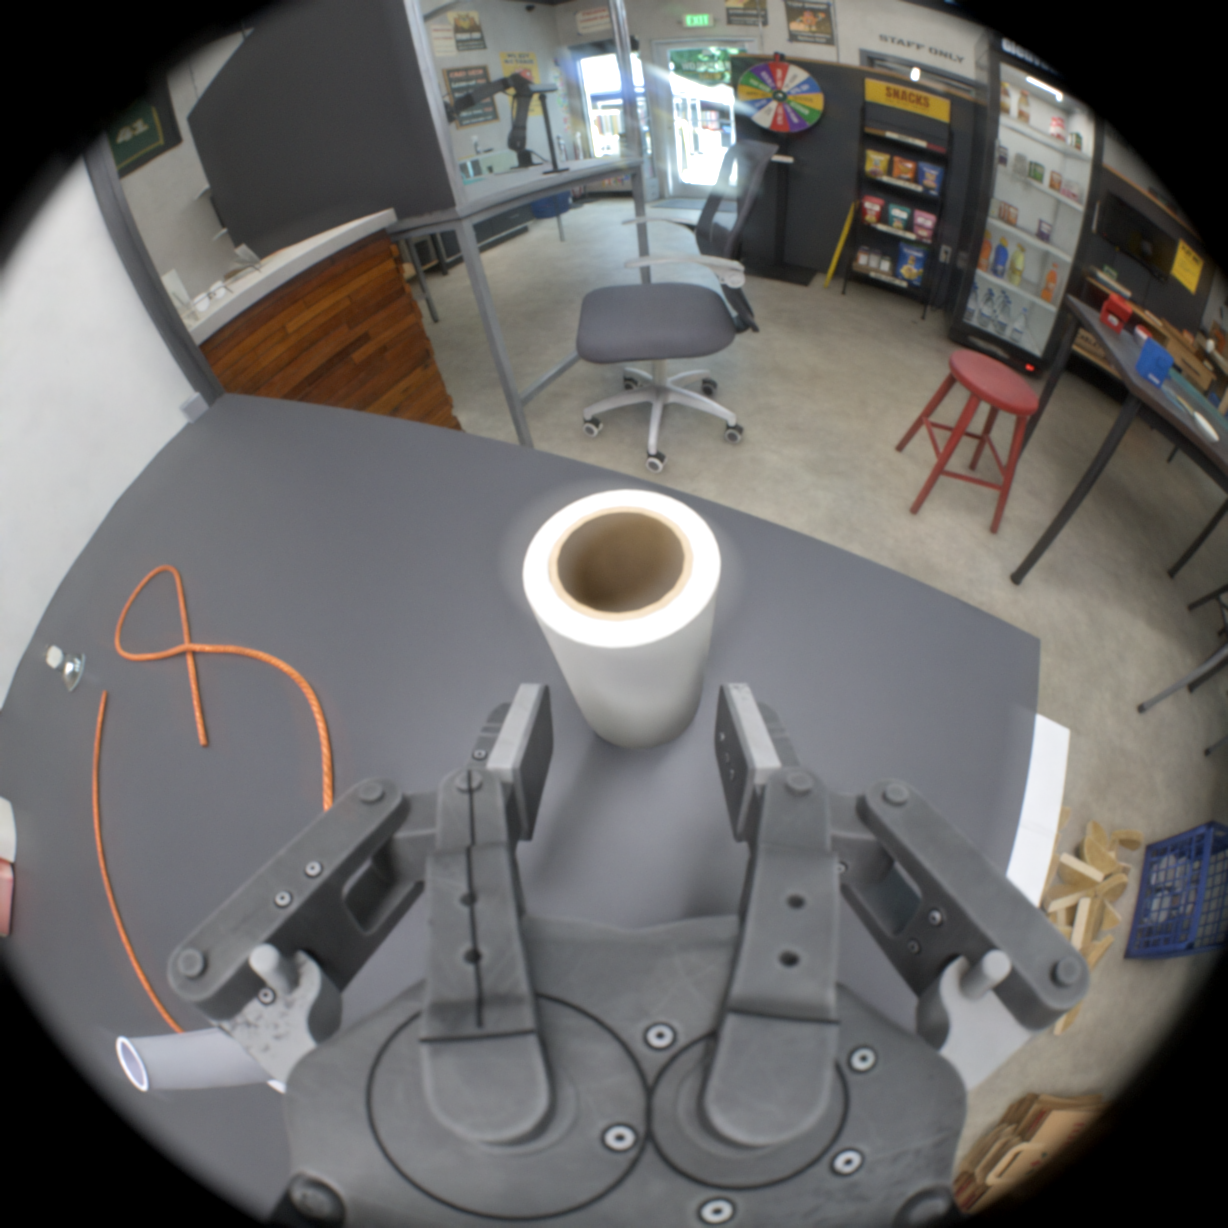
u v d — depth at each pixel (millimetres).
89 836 190
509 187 868
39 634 348
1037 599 1019
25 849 170
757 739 95
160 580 328
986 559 1112
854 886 75
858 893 73
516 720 105
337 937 58
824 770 191
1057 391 1593
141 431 475
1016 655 202
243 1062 95
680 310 1117
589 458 1477
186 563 331
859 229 1955
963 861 55
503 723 111
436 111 563
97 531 442
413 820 79
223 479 397
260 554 314
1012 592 1044
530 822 97
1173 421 399
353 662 249
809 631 228
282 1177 69
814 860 57
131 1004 119
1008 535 1147
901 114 1143
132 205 893
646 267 1555
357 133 625
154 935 156
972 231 1262
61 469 349
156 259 1326
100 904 159
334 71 431
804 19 1413
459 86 2196
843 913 157
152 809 205
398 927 171
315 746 223
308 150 685
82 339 291
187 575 321
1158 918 380
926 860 58
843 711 204
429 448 347
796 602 238
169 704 249
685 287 1223
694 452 1441
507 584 265
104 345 336
